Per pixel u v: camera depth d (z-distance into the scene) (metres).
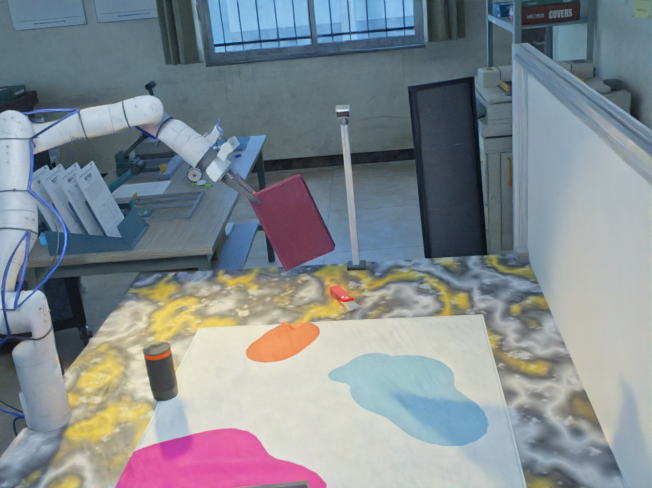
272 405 1.788
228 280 2.519
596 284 1.568
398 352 1.968
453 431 1.629
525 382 1.783
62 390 1.780
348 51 6.225
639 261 1.265
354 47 6.285
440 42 6.197
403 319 2.139
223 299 2.381
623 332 1.387
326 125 6.471
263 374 1.909
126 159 3.883
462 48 6.209
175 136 1.876
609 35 3.761
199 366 1.994
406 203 5.456
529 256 2.427
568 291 1.853
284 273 2.532
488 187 3.525
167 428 1.739
